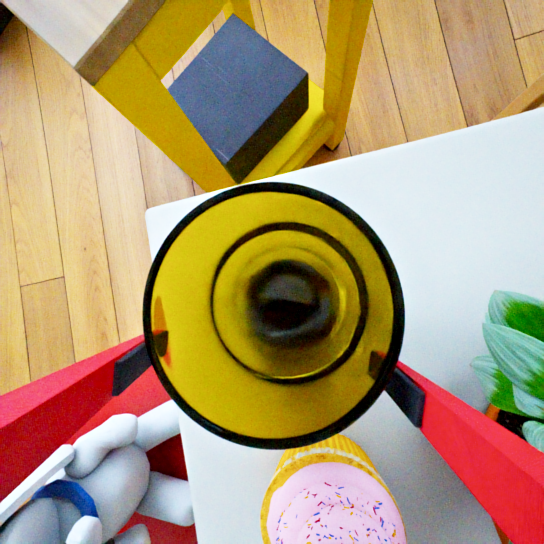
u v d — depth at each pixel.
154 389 0.436
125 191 0.797
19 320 0.812
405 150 0.165
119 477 0.341
